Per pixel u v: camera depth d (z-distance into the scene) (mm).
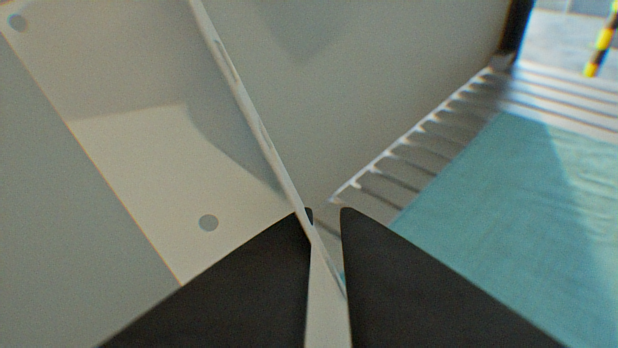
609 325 376
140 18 104
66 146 259
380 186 573
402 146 645
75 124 110
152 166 118
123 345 58
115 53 106
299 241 97
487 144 624
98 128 112
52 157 255
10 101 224
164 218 124
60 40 102
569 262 437
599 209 493
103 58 106
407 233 496
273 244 94
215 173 123
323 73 429
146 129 114
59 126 250
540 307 399
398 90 577
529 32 2812
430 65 621
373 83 516
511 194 531
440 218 510
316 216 538
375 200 551
